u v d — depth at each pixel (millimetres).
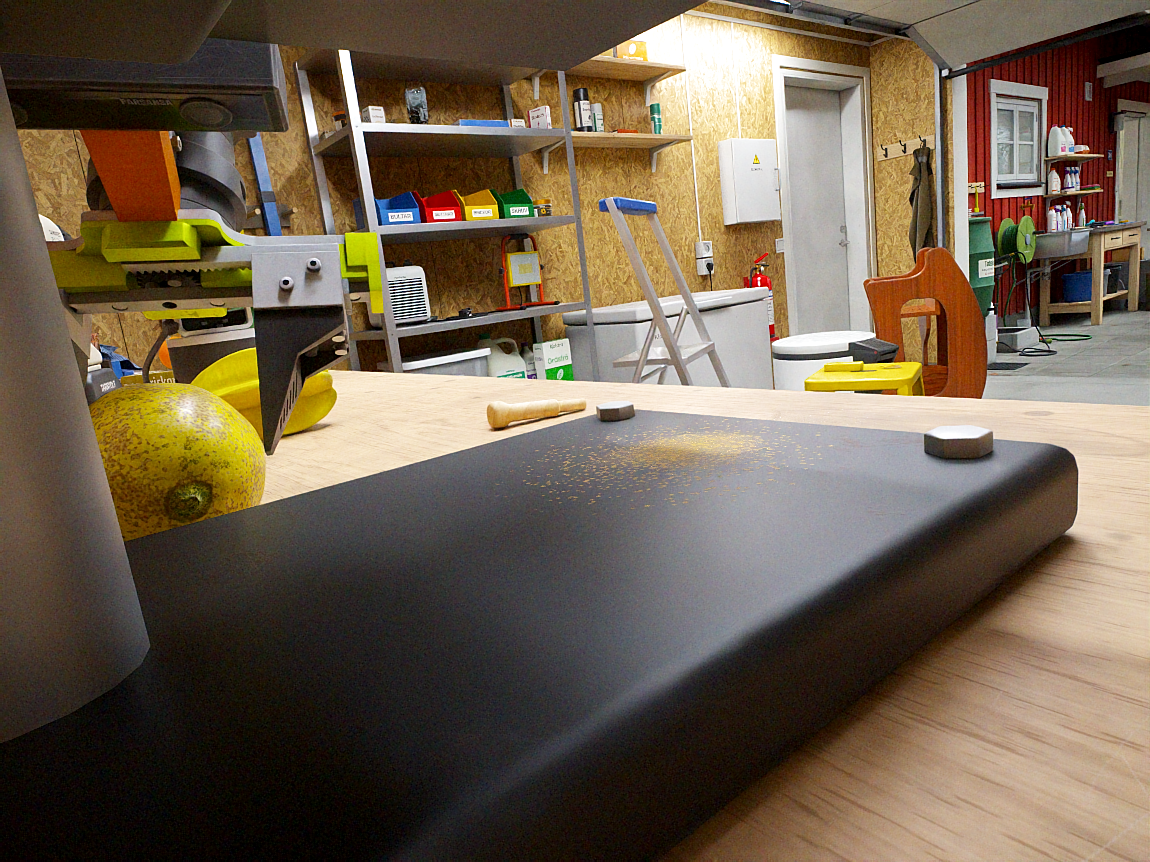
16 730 121
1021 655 158
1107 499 238
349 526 216
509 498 224
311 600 164
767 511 184
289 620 154
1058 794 118
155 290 326
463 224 2745
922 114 4870
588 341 3343
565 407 511
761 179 4276
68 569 128
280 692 125
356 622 149
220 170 336
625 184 3770
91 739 118
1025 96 6615
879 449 227
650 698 111
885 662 147
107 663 133
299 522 227
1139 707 137
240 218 360
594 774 100
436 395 701
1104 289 7133
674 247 4028
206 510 264
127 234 303
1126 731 131
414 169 3047
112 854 91
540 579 159
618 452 265
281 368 317
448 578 166
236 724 117
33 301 126
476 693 117
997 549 176
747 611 133
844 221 5305
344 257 346
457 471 267
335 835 89
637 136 3505
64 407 130
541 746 102
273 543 209
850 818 119
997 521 176
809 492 194
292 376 320
